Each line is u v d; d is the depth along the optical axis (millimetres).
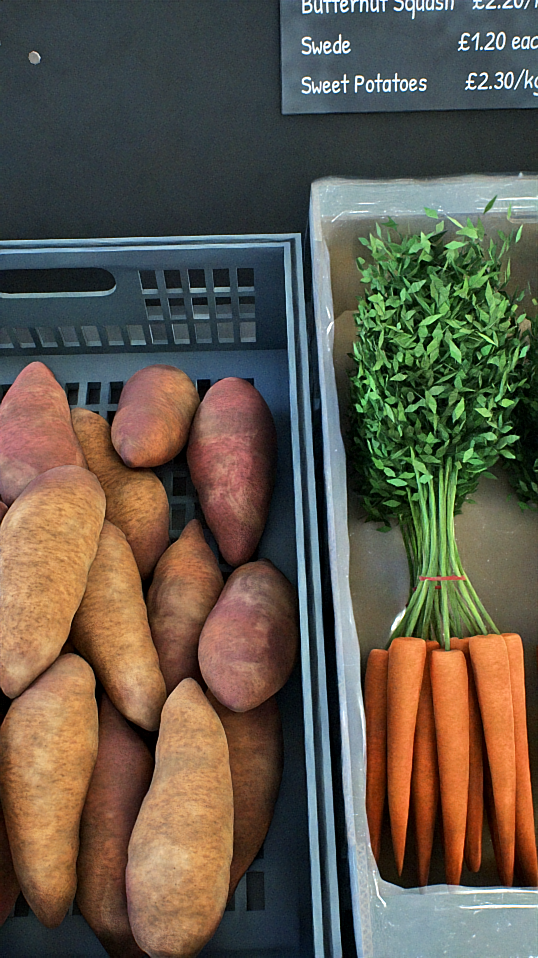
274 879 566
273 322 735
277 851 574
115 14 680
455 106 705
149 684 547
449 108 706
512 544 685
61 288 798
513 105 705
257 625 548
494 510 699
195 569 618
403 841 511
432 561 528
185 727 518
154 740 609
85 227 768
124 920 512
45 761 506
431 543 530
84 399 746
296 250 647
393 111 707
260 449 655
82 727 523
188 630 590
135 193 753
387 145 735
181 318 729
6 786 509
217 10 680
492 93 700
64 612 532
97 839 529
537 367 644
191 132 727
